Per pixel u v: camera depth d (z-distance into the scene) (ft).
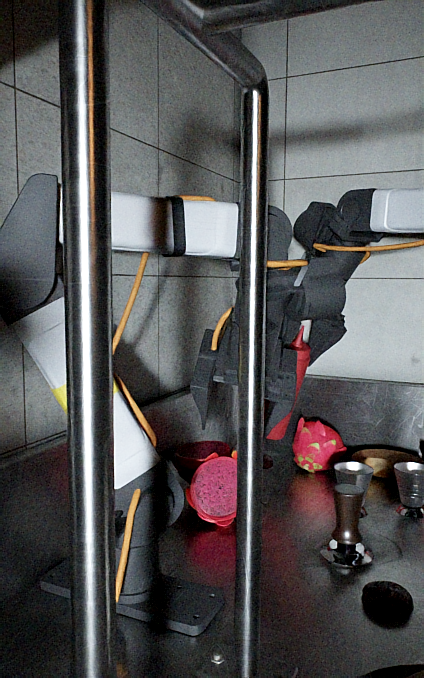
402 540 2.405
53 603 1.916
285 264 1.873
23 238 1.590
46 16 2.077
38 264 1.612
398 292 3.444
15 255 1.588
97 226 0.797
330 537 2.428
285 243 1.896
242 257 1.428
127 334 2.680
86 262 0.797
